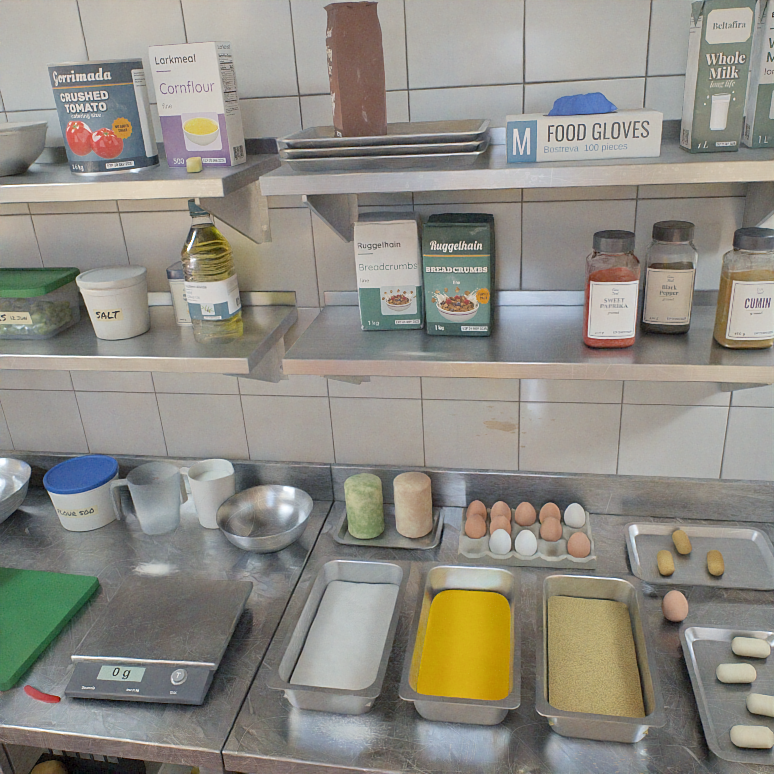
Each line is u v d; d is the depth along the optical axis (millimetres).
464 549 1495
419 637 1227
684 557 1451
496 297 1463
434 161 1137
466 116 1350
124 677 1216
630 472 1577
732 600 1340
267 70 1380
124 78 1247
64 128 1273
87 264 1608
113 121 1255
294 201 1471
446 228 1257
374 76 1151
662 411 1510
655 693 1078
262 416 1684
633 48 1259
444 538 1560
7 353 1383
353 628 1293
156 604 1352
